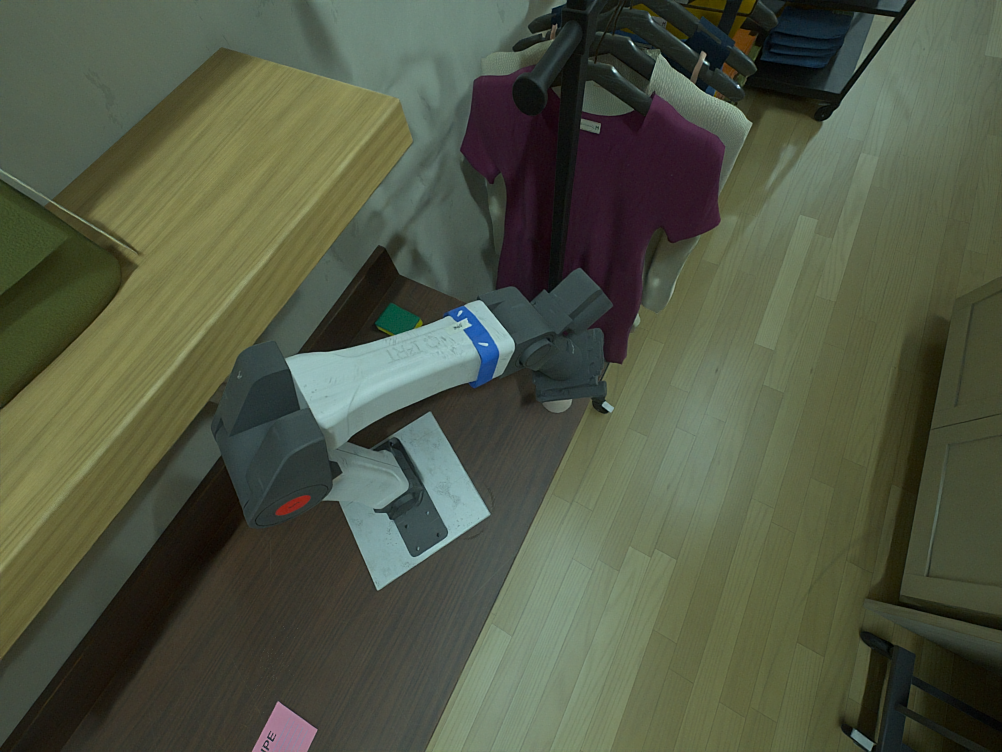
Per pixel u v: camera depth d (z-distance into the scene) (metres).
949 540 1.150
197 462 0.608
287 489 0.272
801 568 1.336
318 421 0.256
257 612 0.630
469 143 0.801
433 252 0.973
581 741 1.228
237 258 0.301
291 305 0.642
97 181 0.351
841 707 1.197
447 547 0.637
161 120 0.374
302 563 0.651
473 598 0.607
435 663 0.581
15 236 0.226
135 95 0.371
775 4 2.197
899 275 1.689
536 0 0.912
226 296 0.289
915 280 1.673
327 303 0.715
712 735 1.202
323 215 0.331
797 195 1.891
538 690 1.285
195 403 0.298
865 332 1.613
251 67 0.391
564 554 1.423
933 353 1.555
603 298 0.417
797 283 1.723
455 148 0.870
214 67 0.397
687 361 1.643
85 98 0.343
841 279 1.709
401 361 0.299
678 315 1.724
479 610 0.600
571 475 1.522
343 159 0.330
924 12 2.258
